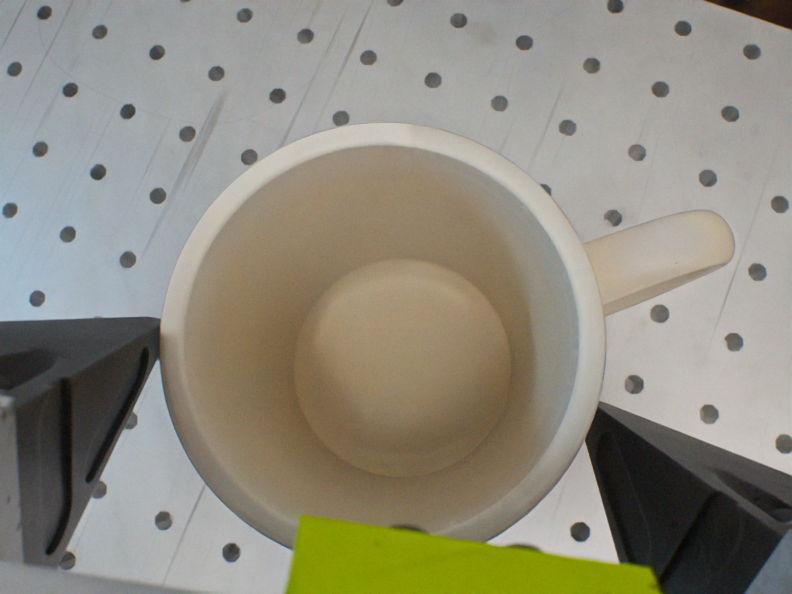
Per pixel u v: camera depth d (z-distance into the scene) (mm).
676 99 228
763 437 208
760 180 221
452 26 238
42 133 242
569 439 116
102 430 105
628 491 120
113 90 243
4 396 68
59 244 235
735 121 225
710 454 115
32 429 75
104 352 99
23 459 74
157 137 239
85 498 100
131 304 229
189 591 52
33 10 251
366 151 131
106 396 101
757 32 230
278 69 240
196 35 244
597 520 208
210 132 238
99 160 239
